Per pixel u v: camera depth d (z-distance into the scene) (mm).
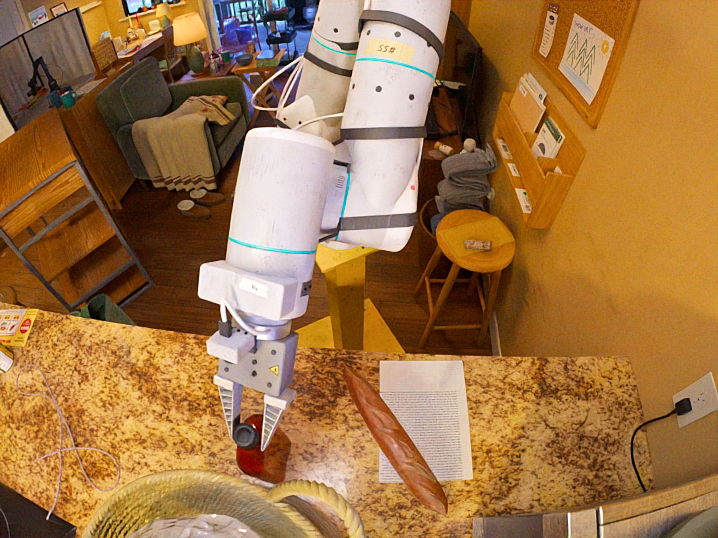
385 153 401
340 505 270
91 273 1709
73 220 1670
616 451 542
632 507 231
